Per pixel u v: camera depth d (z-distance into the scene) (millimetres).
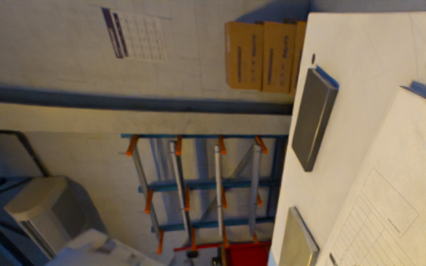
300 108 413
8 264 3156
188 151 2709
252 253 3597
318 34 362
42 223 2215
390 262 237
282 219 619
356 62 282
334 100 331
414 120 197
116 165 2620
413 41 209
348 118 306
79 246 51
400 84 224
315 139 372
